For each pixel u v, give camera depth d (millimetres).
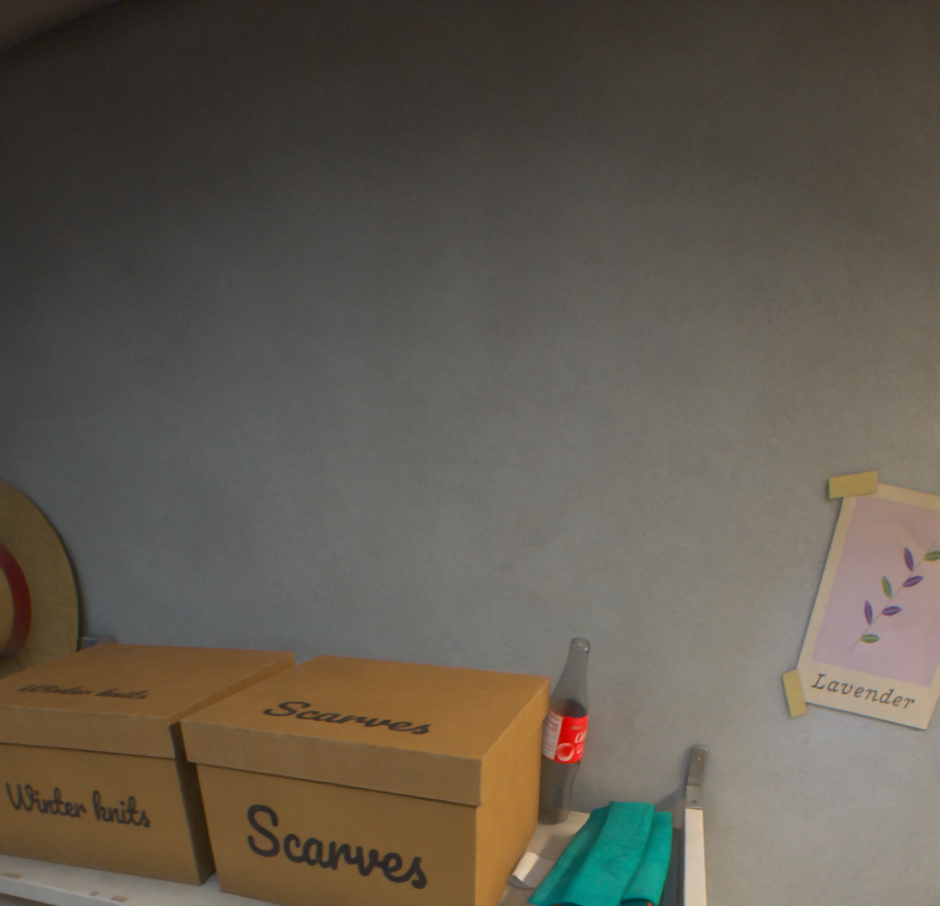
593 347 673
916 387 610
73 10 602
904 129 516
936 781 773
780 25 504
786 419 655
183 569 915
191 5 597
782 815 845
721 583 744
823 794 819
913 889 839
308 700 665
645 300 641
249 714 625
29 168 713
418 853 602
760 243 593
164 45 622
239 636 940
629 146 583
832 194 558
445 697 680
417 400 741
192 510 872
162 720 620
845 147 537
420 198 647
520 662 850
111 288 763
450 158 624
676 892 723
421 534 810
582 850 706
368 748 563
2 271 782
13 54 648
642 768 869
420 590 842
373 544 831
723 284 617
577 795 911
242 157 665
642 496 726
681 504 719
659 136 573
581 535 762
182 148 672
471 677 748
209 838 719
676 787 868
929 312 578
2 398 865
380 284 695
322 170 655
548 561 785
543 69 569
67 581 954
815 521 690
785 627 746
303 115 633
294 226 687
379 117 620
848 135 532
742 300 619
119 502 894
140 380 809
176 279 742
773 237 587
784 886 887
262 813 637
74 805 700
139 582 943
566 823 858
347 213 670
